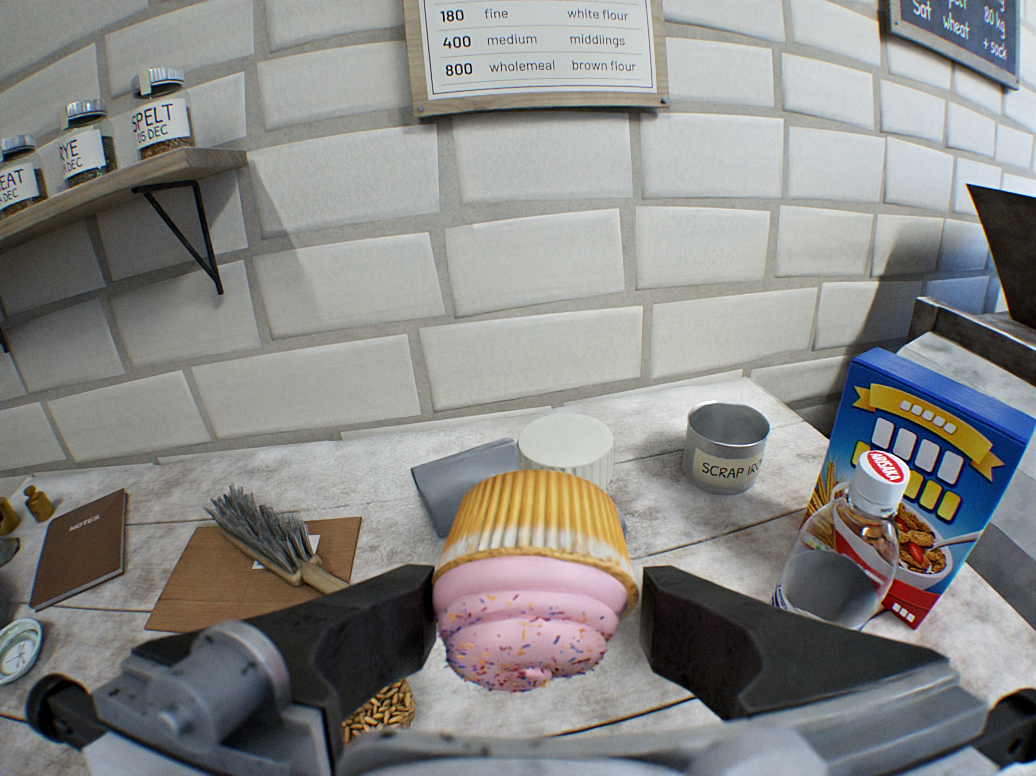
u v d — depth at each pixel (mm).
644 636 118
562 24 469
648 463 575
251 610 393
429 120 524
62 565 412
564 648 100
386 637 103
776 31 508
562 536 113
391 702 290
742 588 382
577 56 490
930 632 280
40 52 348
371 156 530
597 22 472
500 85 496
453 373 677
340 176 534
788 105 564
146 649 60
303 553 422
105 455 634
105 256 508
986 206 511
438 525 490
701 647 93
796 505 467
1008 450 206
